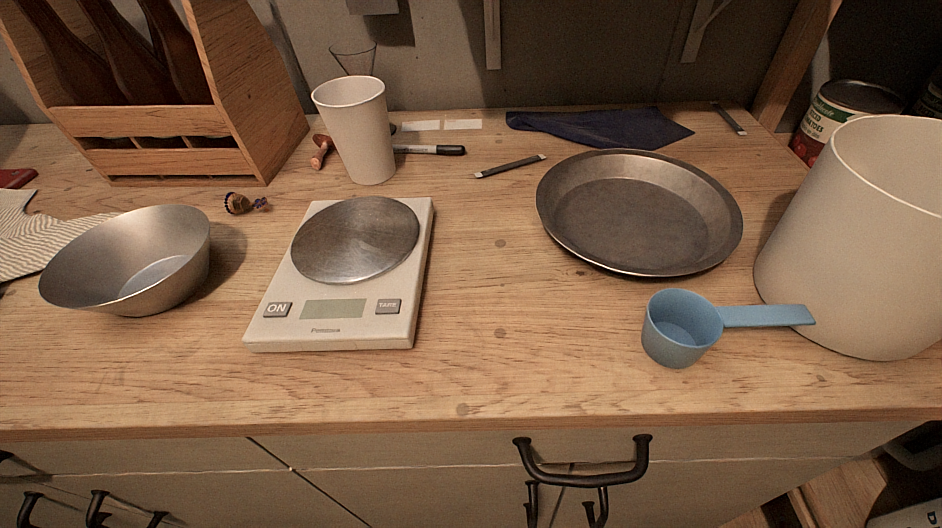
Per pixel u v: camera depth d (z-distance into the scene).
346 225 0.435
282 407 0.325
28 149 0.640
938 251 0.253
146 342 0.374
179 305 0.404
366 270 0.387
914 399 0.314
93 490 0.529
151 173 0.537
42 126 0.695
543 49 0.628
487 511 0.657
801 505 0.605
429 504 0.616
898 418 0.327
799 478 0.534
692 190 0.489
